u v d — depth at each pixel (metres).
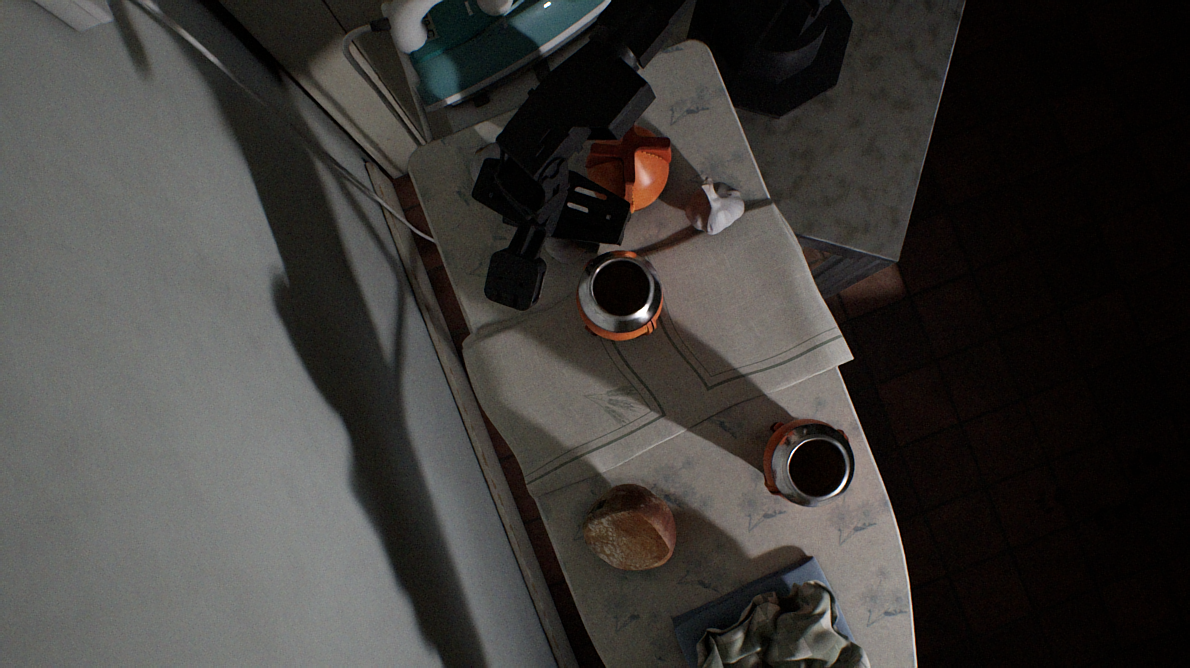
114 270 0.551
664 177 0.759
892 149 0.918
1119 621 1.653
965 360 1.670
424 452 1.185
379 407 1.049
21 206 0.477
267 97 1.082
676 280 0.808
